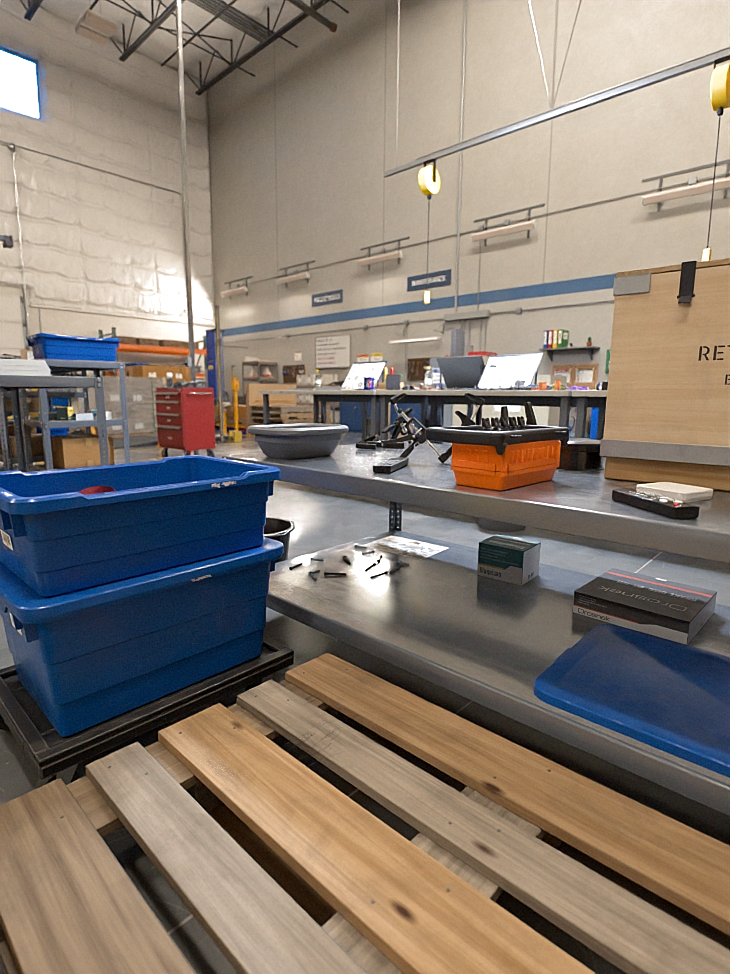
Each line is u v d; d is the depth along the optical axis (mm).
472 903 701
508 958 630
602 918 679
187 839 800
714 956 629
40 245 12275
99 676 1081
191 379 6756
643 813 855
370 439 2056
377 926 669
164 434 6497
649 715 999
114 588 1044
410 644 1326
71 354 4063
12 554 1076
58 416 3924
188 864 757
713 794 851
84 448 4073
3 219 11649
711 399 1116
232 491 1248
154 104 13742
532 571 1800
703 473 1172
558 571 1886
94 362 3958
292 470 1500
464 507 1118
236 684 1288
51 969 610
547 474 1252
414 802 880
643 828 825
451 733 1063
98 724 1108
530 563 1777
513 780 931
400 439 1610
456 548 2163
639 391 1208
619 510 944
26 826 818
